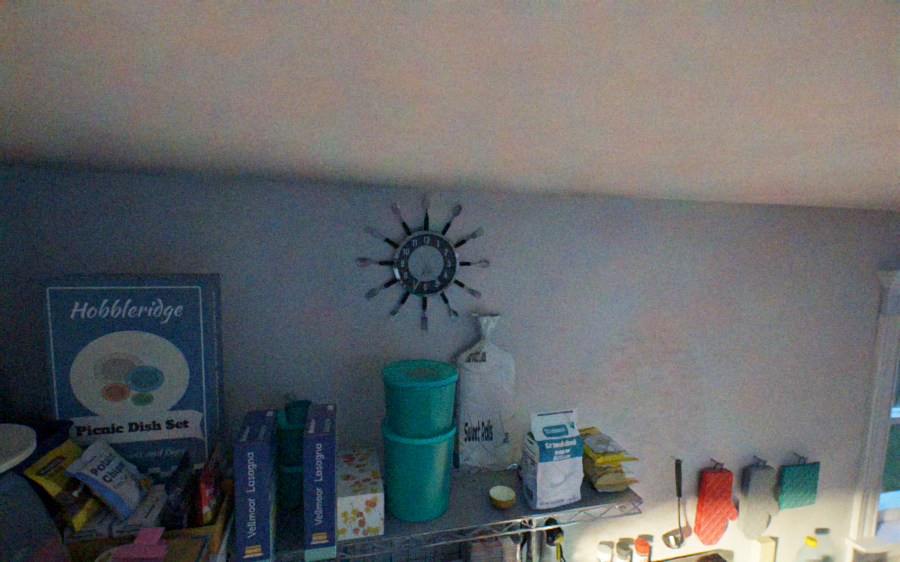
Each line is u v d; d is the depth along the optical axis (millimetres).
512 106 424
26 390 1081
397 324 1290
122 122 540
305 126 532
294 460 1099
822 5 228
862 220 1691
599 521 1548
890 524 1967
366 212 1232
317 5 240
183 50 306
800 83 344
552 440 1127
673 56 298
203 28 271
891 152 602
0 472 702
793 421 1722
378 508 1017
